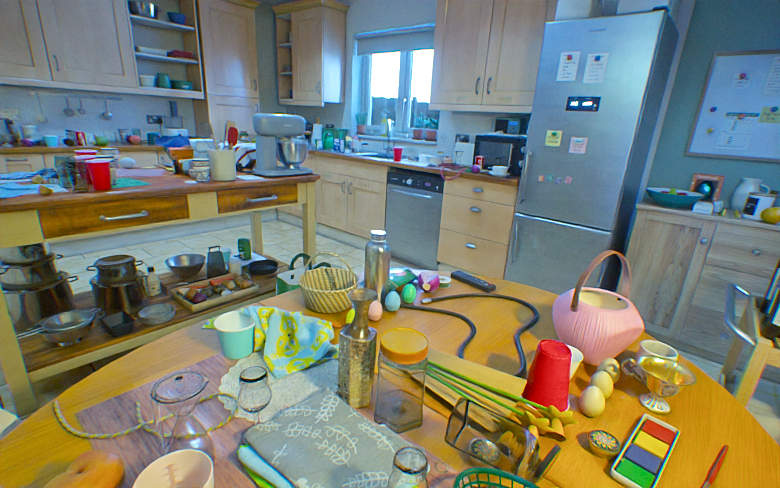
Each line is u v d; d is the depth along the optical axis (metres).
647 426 0.695
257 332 0.837
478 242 2.921
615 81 2.083
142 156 3.447
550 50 2.260
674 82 2.438
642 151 2.391
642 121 2.151
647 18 1.940
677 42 2.389
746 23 2.179
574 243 2.397
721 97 2.304
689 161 2.471
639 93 2.025
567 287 2.482
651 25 1.935
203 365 0.810
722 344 2.195
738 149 2.303
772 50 2.126
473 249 2.962
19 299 1.778
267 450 0.580
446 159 3.261
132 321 1.856
